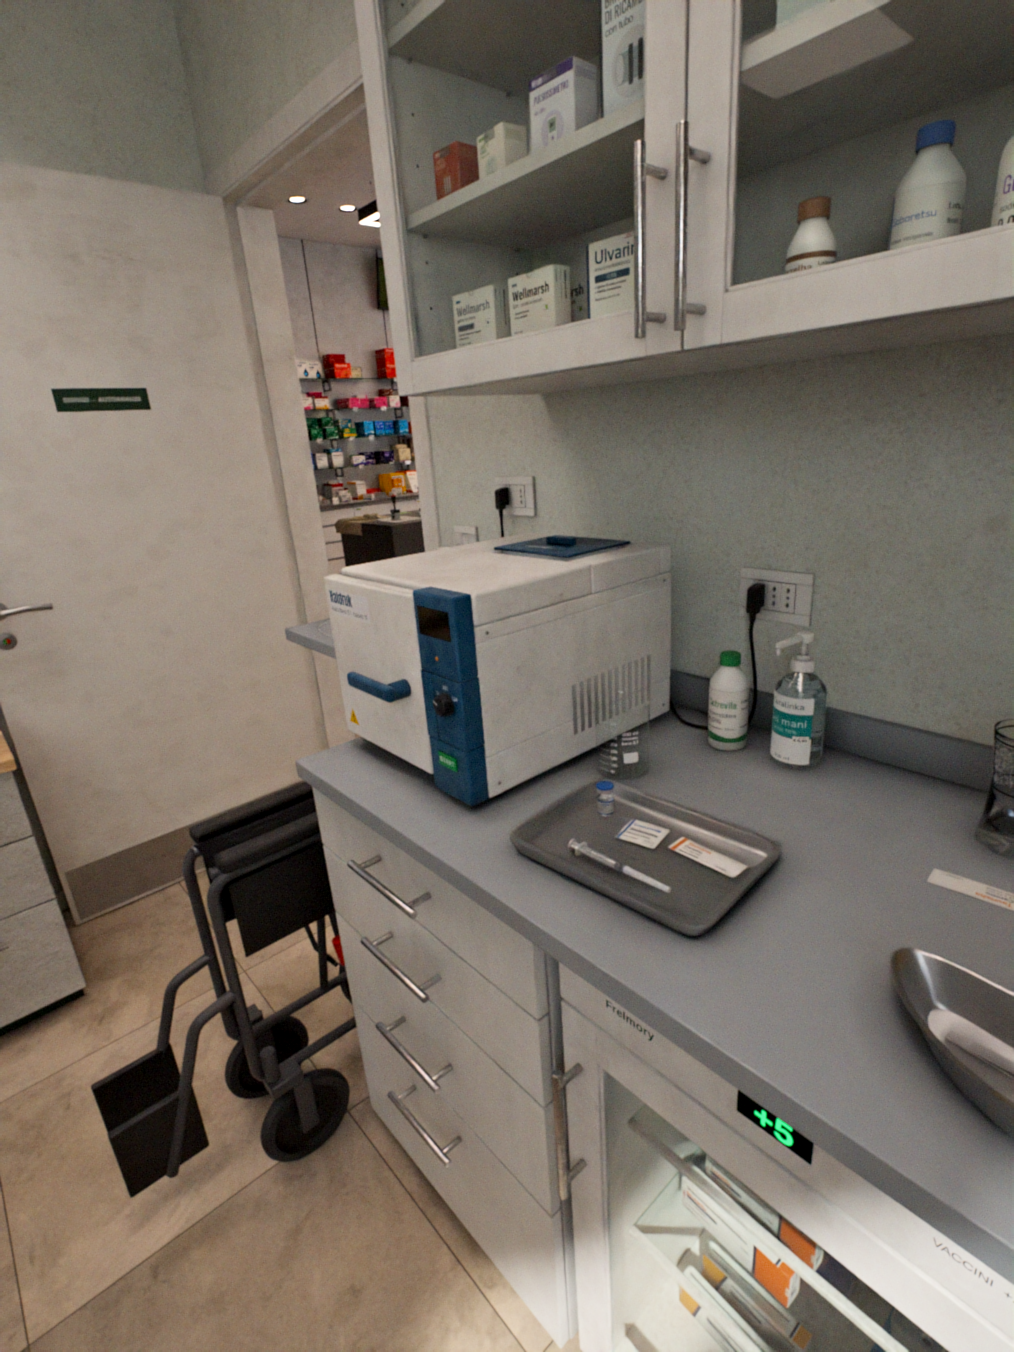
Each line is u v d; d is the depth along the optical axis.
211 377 2.100
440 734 0.930
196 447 2.113
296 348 5.737
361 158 4.104
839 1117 0.495
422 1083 1.146
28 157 1.823
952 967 0.571
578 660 1.001
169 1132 1.241
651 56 0.660
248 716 2.405
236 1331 1.146
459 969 0.922
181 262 1.984
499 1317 1.141
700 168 0.653
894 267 0.559
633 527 1.232
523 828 0.851
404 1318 1.148
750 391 1.005
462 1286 1.185
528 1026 0.823
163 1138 1.236
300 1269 1.226
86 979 1.953
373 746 1.159
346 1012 1.777
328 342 5.904
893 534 0.912
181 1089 1.235
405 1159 1.402
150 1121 1.210
